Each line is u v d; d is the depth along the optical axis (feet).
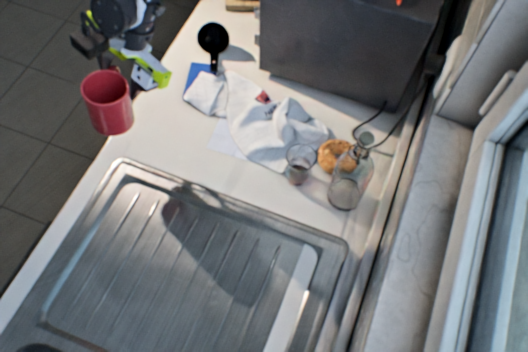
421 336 2.183
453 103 2.650
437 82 2.760
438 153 2.647
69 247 3.021
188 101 3.528
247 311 2.878
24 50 7.624
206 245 3.059
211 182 3.269
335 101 3.618
